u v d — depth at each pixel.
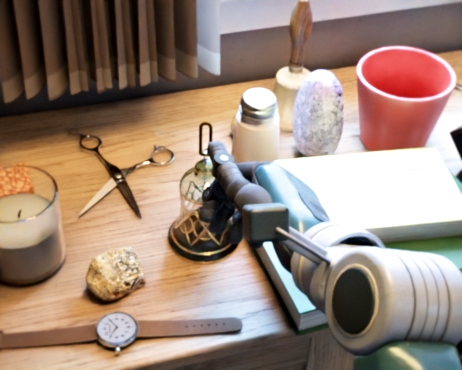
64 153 0.986
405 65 1.008
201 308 0.825
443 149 1.015
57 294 0.832
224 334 0.803
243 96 0.897
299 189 0.675
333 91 0.923
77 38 0.894
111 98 1.075
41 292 0.833
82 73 0.923
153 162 0.973
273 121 0.906
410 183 0.881
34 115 1.036
